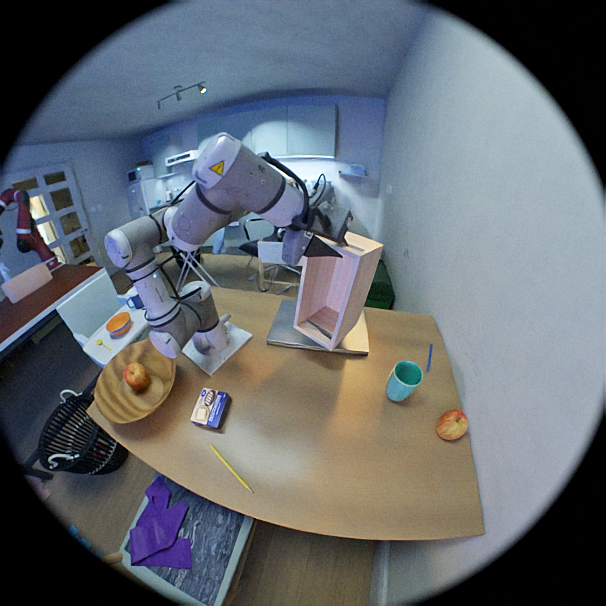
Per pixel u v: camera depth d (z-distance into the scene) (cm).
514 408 24.6
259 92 171.5
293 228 28.8
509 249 32.8
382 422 42.7
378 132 200.8
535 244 24.5
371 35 65.2
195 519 37.0
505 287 34.4
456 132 48.9
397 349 61.9
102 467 56.3
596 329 11.9
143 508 35.6
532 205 24.0
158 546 26.8
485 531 17.2
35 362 112.2
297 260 31.6
